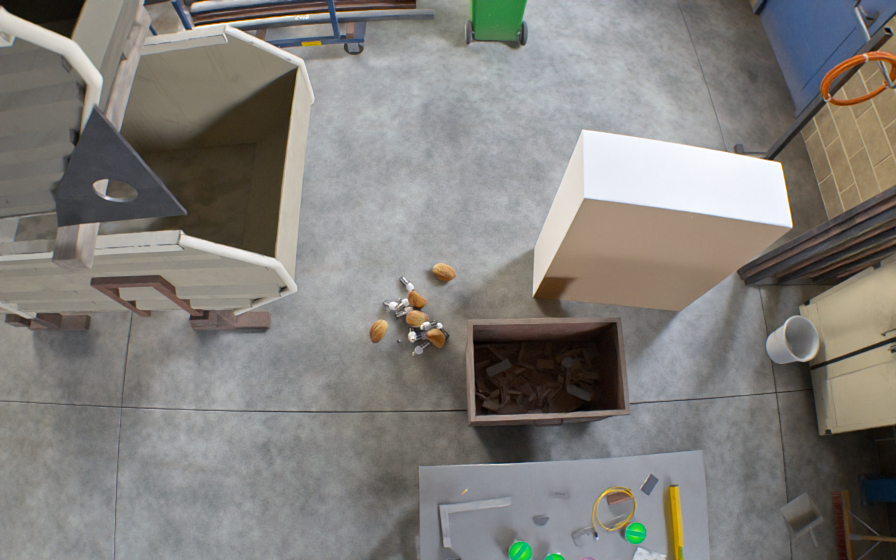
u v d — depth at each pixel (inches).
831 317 117.95
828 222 97.53
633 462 88.87
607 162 87.49
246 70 96.70
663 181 86.66
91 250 72.23
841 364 113.62
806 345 124.47
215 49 90.17
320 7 148.35
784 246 114.37
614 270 112.68
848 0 123.93
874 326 102.40
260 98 105.30
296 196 97.91
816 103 108.25
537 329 112.08
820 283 134.94
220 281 93.42
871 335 103.16
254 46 90.66
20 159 51.47
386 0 147.85
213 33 86.21
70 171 54.63
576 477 88.14
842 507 114.42
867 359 104.39
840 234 95.70
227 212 114.94
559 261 111.18
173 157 119.42
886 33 84.94
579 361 118.66
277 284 95.56
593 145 88.45
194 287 95.31
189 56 90.99
